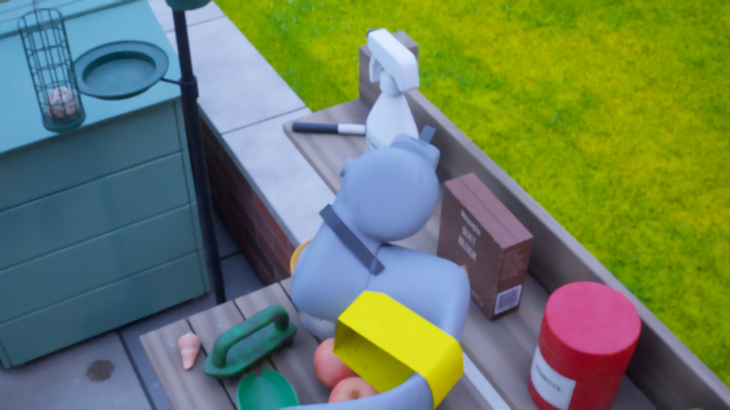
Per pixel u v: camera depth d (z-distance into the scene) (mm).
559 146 3196
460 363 647
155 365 1339
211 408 1281
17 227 2033
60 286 2212
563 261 964
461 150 1086
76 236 2142
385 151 667
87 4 2113
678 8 4008
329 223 671
